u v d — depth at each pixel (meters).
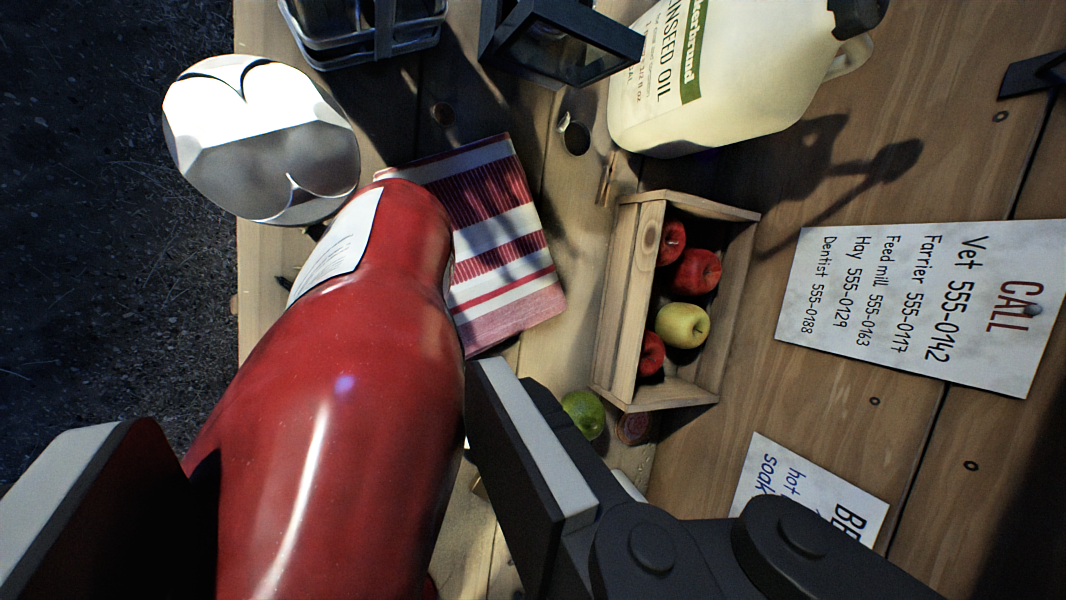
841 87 0.427
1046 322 0.287
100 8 0.821
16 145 0.812
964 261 0.329
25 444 0.927
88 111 0.847
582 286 0.510
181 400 1.047
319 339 0.066
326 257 0.114
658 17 0.374
